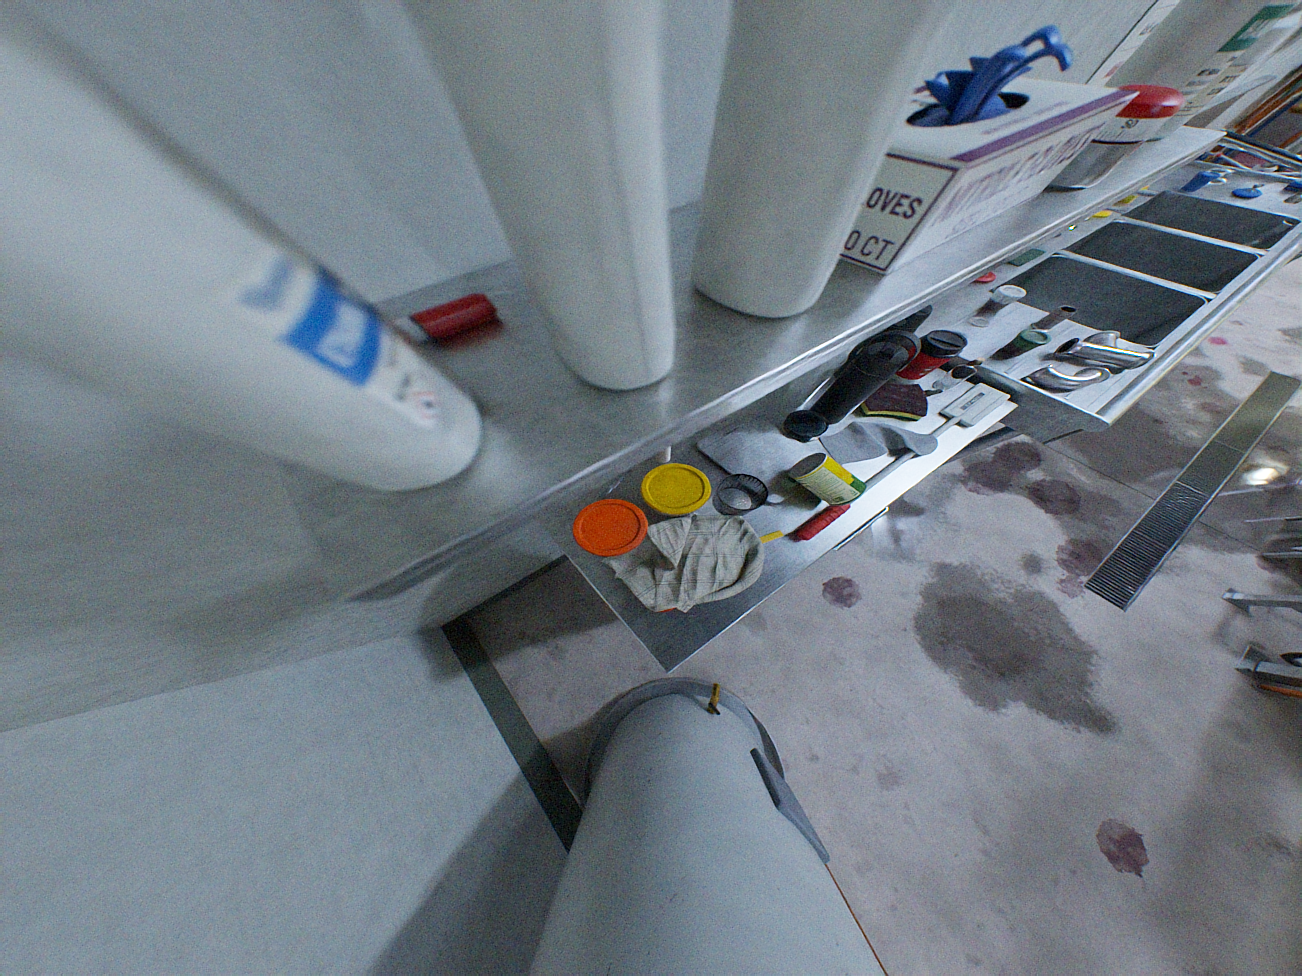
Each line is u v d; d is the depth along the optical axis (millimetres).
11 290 51
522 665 1169
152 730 460
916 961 815
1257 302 2136
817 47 104
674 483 505
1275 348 1910
